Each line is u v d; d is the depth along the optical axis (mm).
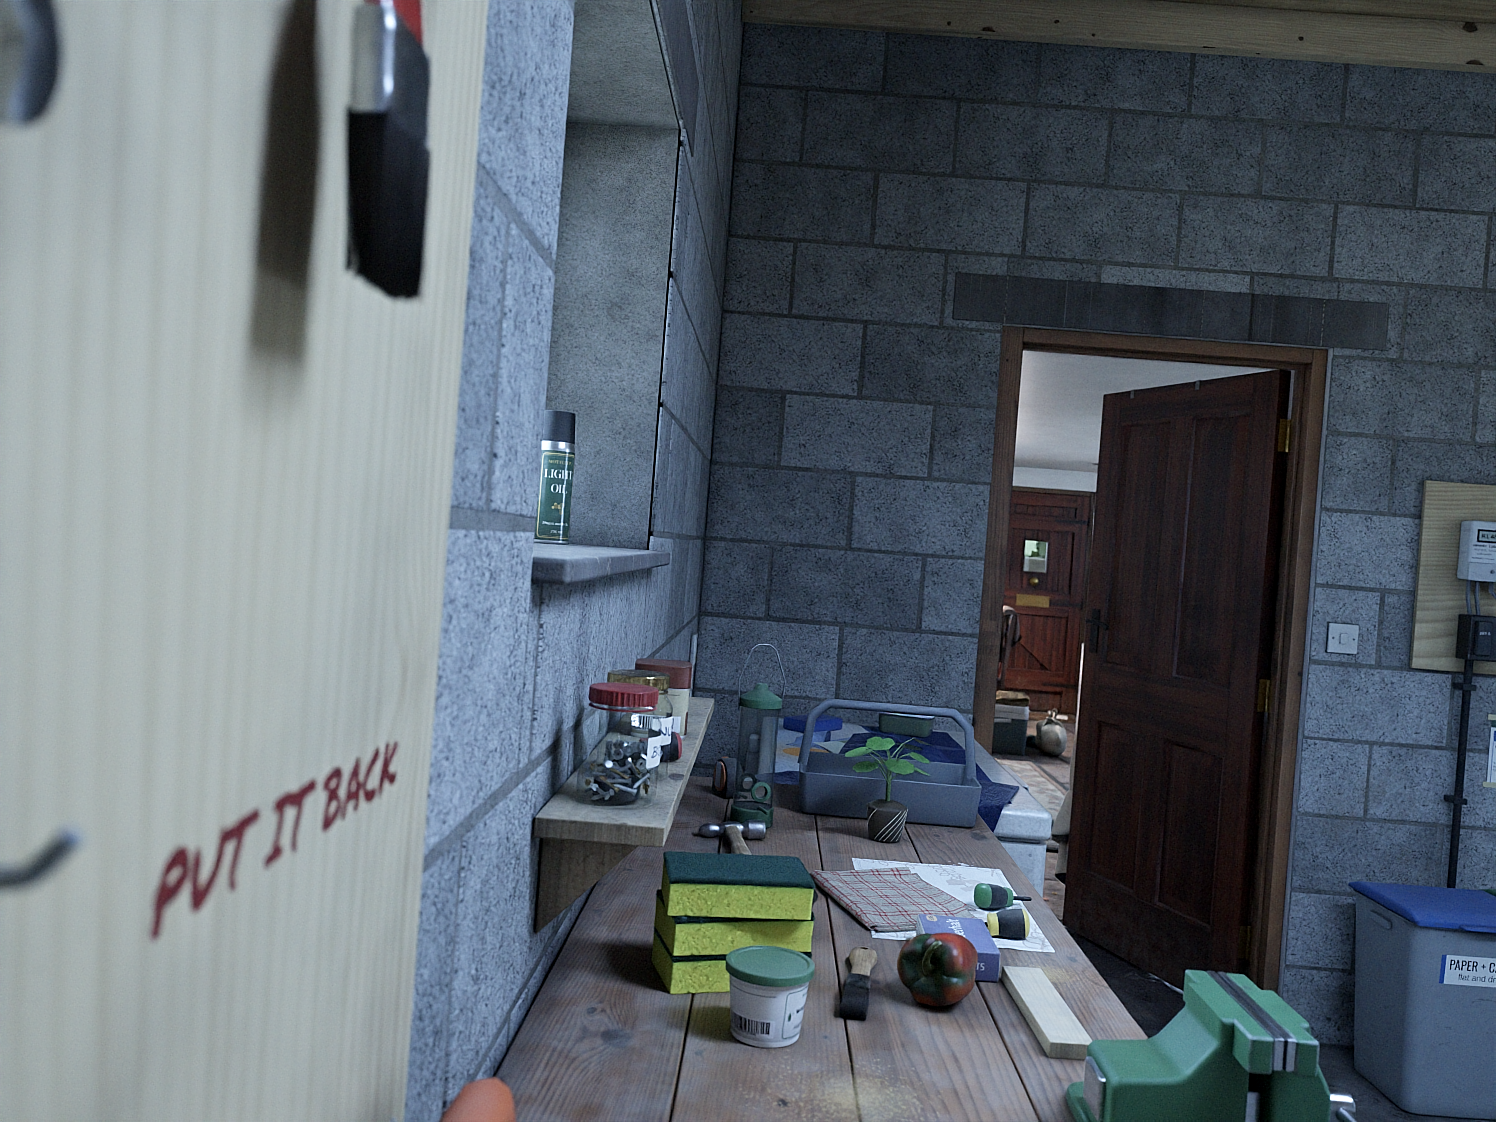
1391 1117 3014
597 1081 1000
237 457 405
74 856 326
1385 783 3440
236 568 411
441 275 623
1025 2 3289
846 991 1212
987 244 3458
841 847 1847
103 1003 346
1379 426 3438
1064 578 10725
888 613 3467
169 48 342
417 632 629
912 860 1801
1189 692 3845
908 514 3464
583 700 1363
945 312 3460
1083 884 4282
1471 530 3359
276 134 416
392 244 426
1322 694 3444
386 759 592
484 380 813
